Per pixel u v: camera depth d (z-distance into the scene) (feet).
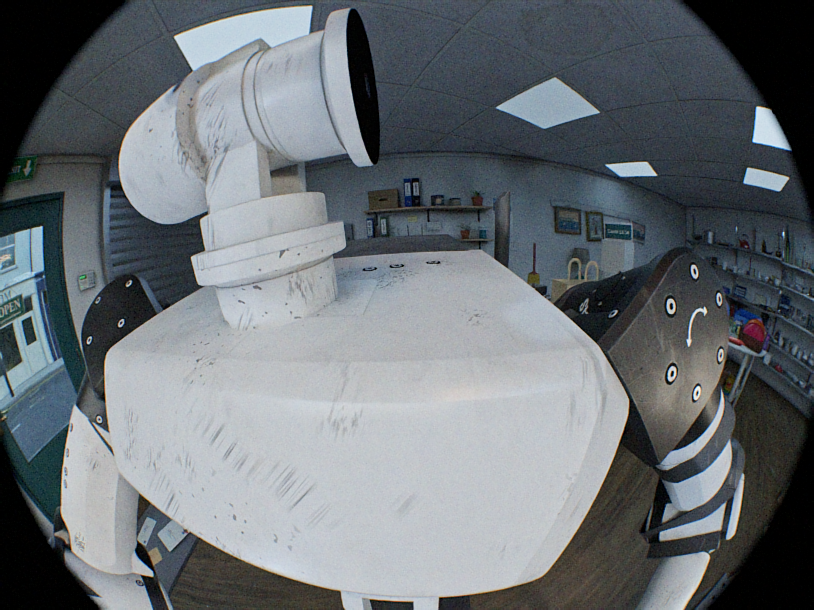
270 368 0.176
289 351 0.195
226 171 0.181
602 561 1.479
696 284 0.202
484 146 6.524
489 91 3.316
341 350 0.194
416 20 1.522
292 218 0.217
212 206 0.197
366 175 7.602
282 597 1.529
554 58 1.809
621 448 3.532
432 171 7.485
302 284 0.247
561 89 2.617
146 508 1.934
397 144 6.465
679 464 0.255
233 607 1.020
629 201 7.038
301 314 0.255
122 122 1.127
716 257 4.736
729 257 3.909
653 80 1.041
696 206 5.503
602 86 1.994
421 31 1.760
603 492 2.743
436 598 0.643
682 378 0.208
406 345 0.195
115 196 2.171
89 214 1.583
